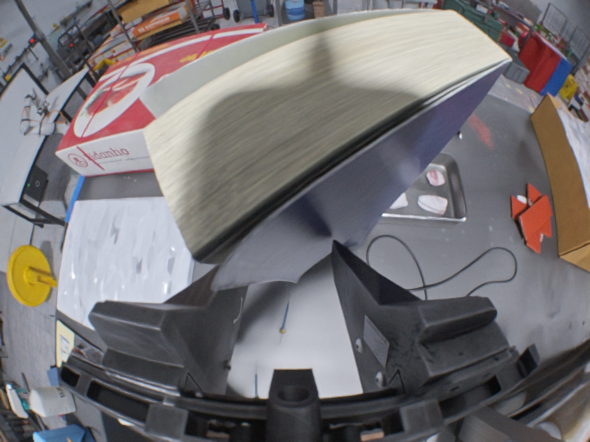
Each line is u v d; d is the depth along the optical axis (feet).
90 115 1.488
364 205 0.319
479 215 1.505
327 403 0.178
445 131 0.239
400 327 0.191
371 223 1.127
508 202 1.514
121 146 1.435
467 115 0.250
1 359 3.247
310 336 1.355
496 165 1.635
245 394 1.248
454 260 1.421
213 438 0.802
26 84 3.033
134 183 1.825
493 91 5.672
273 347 1.346
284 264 0.305
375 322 0.242
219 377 0.258
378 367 0.231
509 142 1.715
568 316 1.059
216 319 0.259
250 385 1.268
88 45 8.504
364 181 0.189
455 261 1.418
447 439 0.902
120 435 1.070
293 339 1.356
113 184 1.855
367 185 0.211
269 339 1.364
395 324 0.200
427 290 1.379
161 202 1.653
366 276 0.292
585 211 0.925
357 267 0.315
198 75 0.166
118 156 1.564
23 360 3.500
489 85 0.182
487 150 1.691
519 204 1.468
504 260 1.369
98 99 1.564
